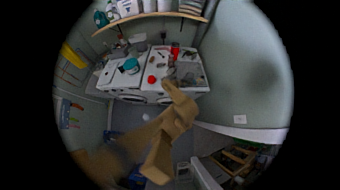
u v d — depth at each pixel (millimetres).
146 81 532
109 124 1060
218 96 570
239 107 323
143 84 520
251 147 626
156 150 198
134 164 784
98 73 705
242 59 270
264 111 135
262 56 121
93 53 564
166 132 480
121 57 612
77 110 338
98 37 406
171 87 273
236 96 357
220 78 533
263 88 150
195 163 804
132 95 733
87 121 501
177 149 1105
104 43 555
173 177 101
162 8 253
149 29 601
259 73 167
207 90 555
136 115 1291
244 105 282
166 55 671
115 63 572
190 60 674
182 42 838
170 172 116
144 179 448
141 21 470
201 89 551
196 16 307
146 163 126
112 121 1146
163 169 114
